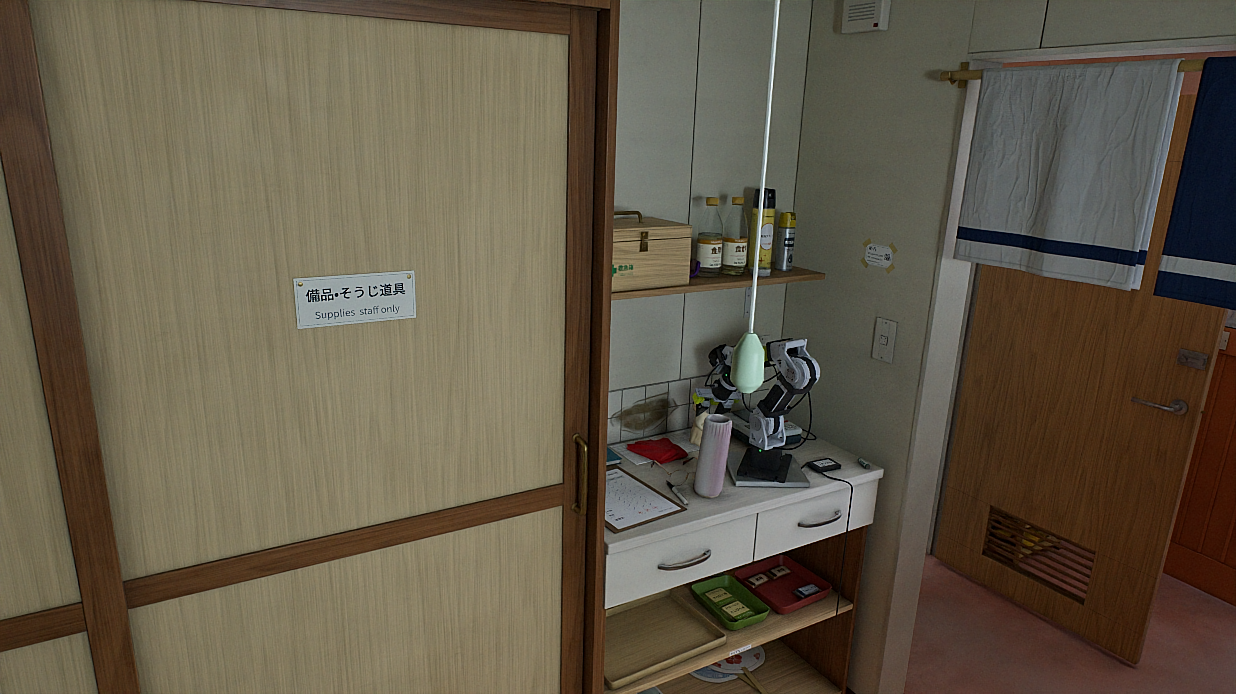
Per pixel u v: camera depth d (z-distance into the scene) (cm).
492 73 135.2
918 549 227.6
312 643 145.2
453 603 158.6
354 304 133.1
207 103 115.0
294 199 124.3
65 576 118.3
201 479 128.0
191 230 118.2
